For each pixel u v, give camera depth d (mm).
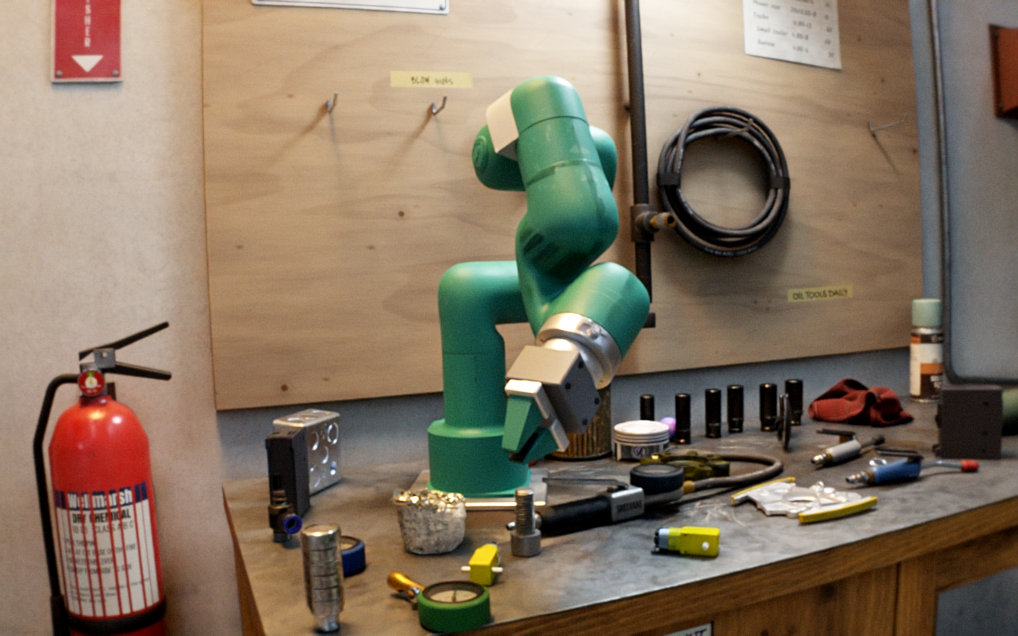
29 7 1044
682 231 1378
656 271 1401
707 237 1396
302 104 1174
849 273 1565
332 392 1213
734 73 1442
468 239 1277
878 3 1570
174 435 1152
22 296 1066
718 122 1396
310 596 641
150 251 1127
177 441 1153
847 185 1553
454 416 1028
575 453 1211
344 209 1205
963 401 1080
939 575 893
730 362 1468
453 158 1261
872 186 1579
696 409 1469
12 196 1054
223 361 1154
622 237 1374
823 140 1526
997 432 1066
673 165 1362
